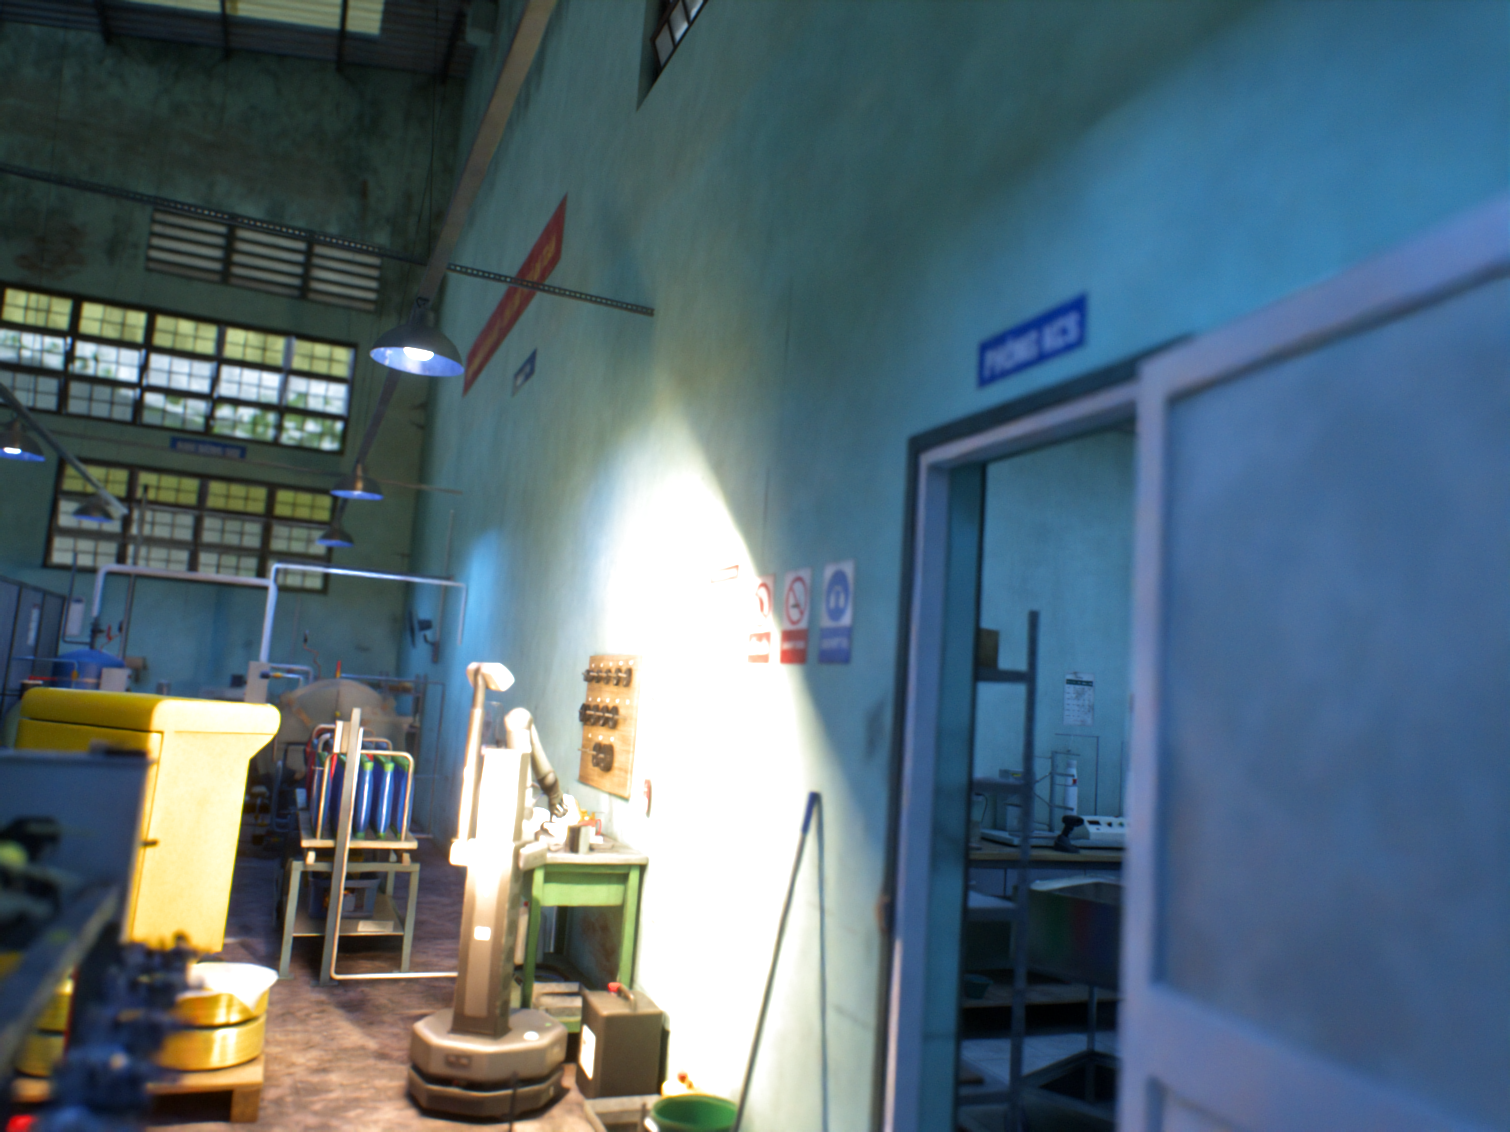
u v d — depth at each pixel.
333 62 15.545
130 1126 1.501
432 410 14.873
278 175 15.119
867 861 2.912
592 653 5.735
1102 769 6.241
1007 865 5.219
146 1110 1.608
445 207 15.963
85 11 13.982
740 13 4.733
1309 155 1.851
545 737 6.490
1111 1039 5.331
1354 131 1.774
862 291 3.337
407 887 7.853
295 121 15.272
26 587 8.221
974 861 5.152
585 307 6.870
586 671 5.586
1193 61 2.134
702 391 4.605
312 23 14.608
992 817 5.931
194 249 14.708
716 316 4.553
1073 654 6.238
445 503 12.313
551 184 8.499
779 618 3.615
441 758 10.275
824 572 3.344
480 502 9.925
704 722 4.130
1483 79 1.581
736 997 3.574
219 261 14.739
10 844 2.139
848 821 3.031
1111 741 6.283
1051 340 2.441
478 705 4.131
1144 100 2.253
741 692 3.836
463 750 9.168
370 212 15.547
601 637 5.609
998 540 6.114
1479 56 1.591
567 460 6.827
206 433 14.546
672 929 4.183
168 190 14.569
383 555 15.183
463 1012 3.892
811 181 3.800
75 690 4.853
